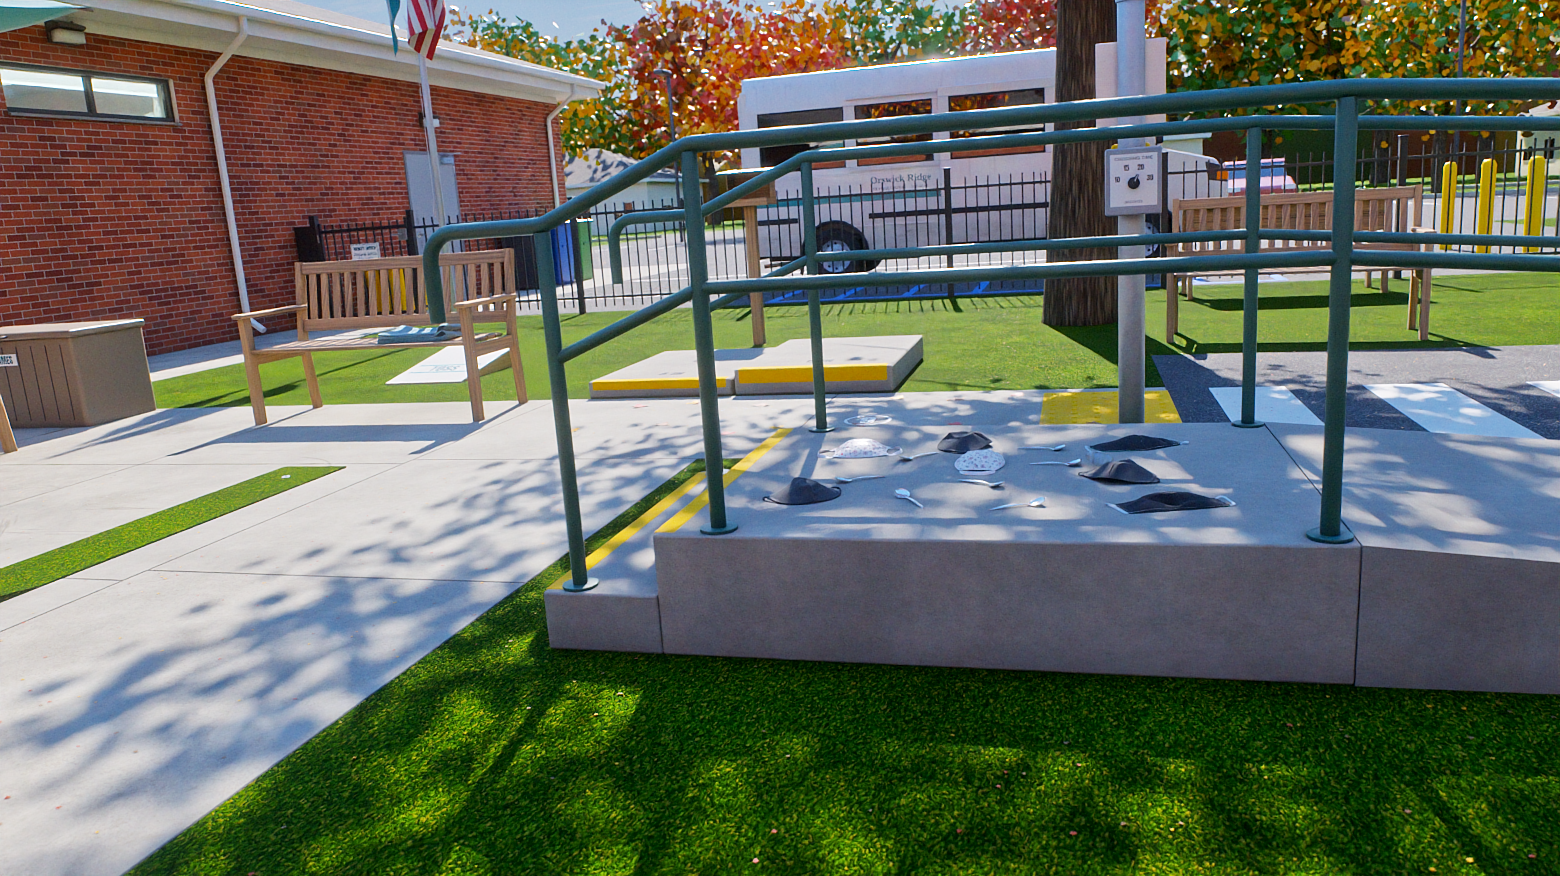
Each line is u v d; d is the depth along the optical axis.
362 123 14.304
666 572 2.536
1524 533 2.198
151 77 11.037
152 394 7.127
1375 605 2.134
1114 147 3.753
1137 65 3.601
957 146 3.233
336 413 6.492
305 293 6.647
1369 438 3.034
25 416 6.771
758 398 5.982
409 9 10.152
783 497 2.719
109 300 10.490
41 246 9.781
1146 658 2.280
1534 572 2.043
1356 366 5.696
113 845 1.904
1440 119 2.885
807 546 2.427
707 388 2.441
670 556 2.524
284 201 12.870
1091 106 2.098
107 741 2.317
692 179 2.343
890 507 2.612
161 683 2.612
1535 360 5.518
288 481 4.700
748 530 2.507
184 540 3.891
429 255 2.551
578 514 2.614
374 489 4.474
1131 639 2.280
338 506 4.231
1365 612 2.142
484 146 17.293
